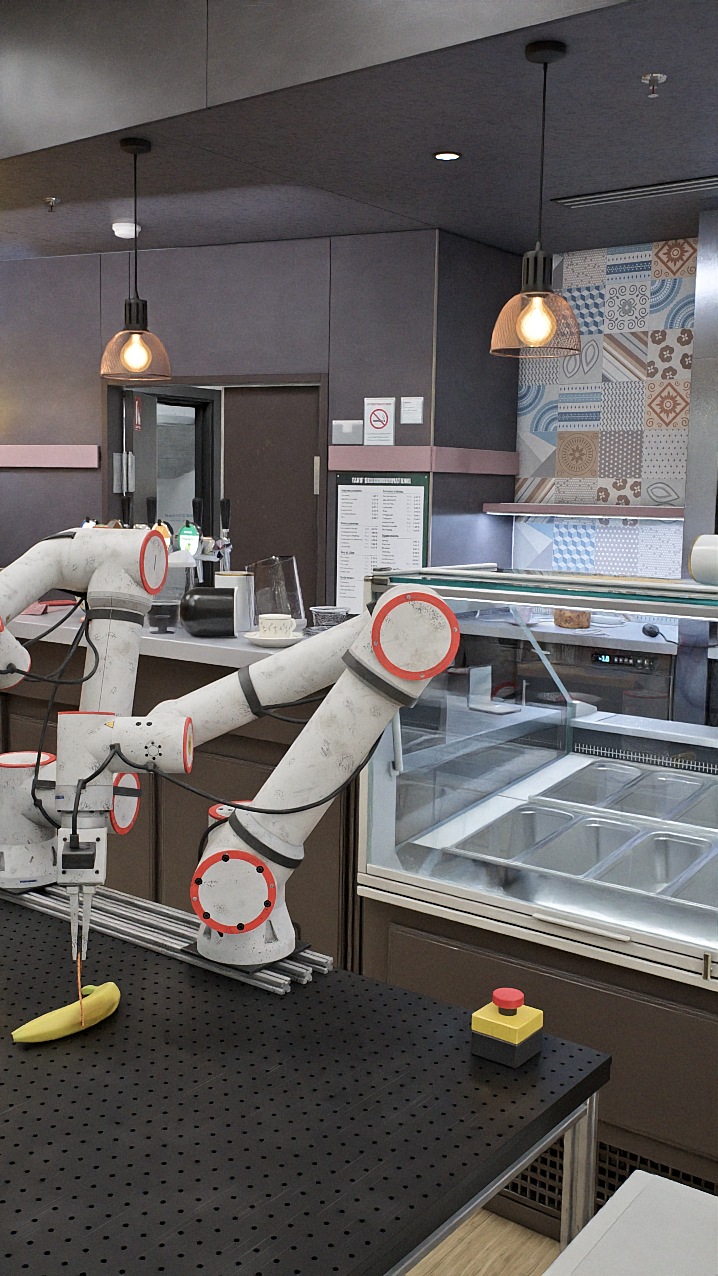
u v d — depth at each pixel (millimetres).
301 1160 1307
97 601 2125
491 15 2689
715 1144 2199
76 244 5162
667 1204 1403
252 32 3118
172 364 5269
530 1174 2603
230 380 5160
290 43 3044
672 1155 2270
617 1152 2470
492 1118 1403
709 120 3307
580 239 4875
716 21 2618
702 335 4217
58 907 2020
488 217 4516
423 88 3087
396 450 4880
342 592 5053
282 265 5015
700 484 4262
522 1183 2617
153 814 3175
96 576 2132
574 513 4922
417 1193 1249
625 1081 2299
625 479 5064
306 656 1761
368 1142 1345
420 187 4090
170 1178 1268
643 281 4945
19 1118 1383
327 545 5063
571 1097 1478
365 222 4638
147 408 5800
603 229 4684
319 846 2830
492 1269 2476
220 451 6995
